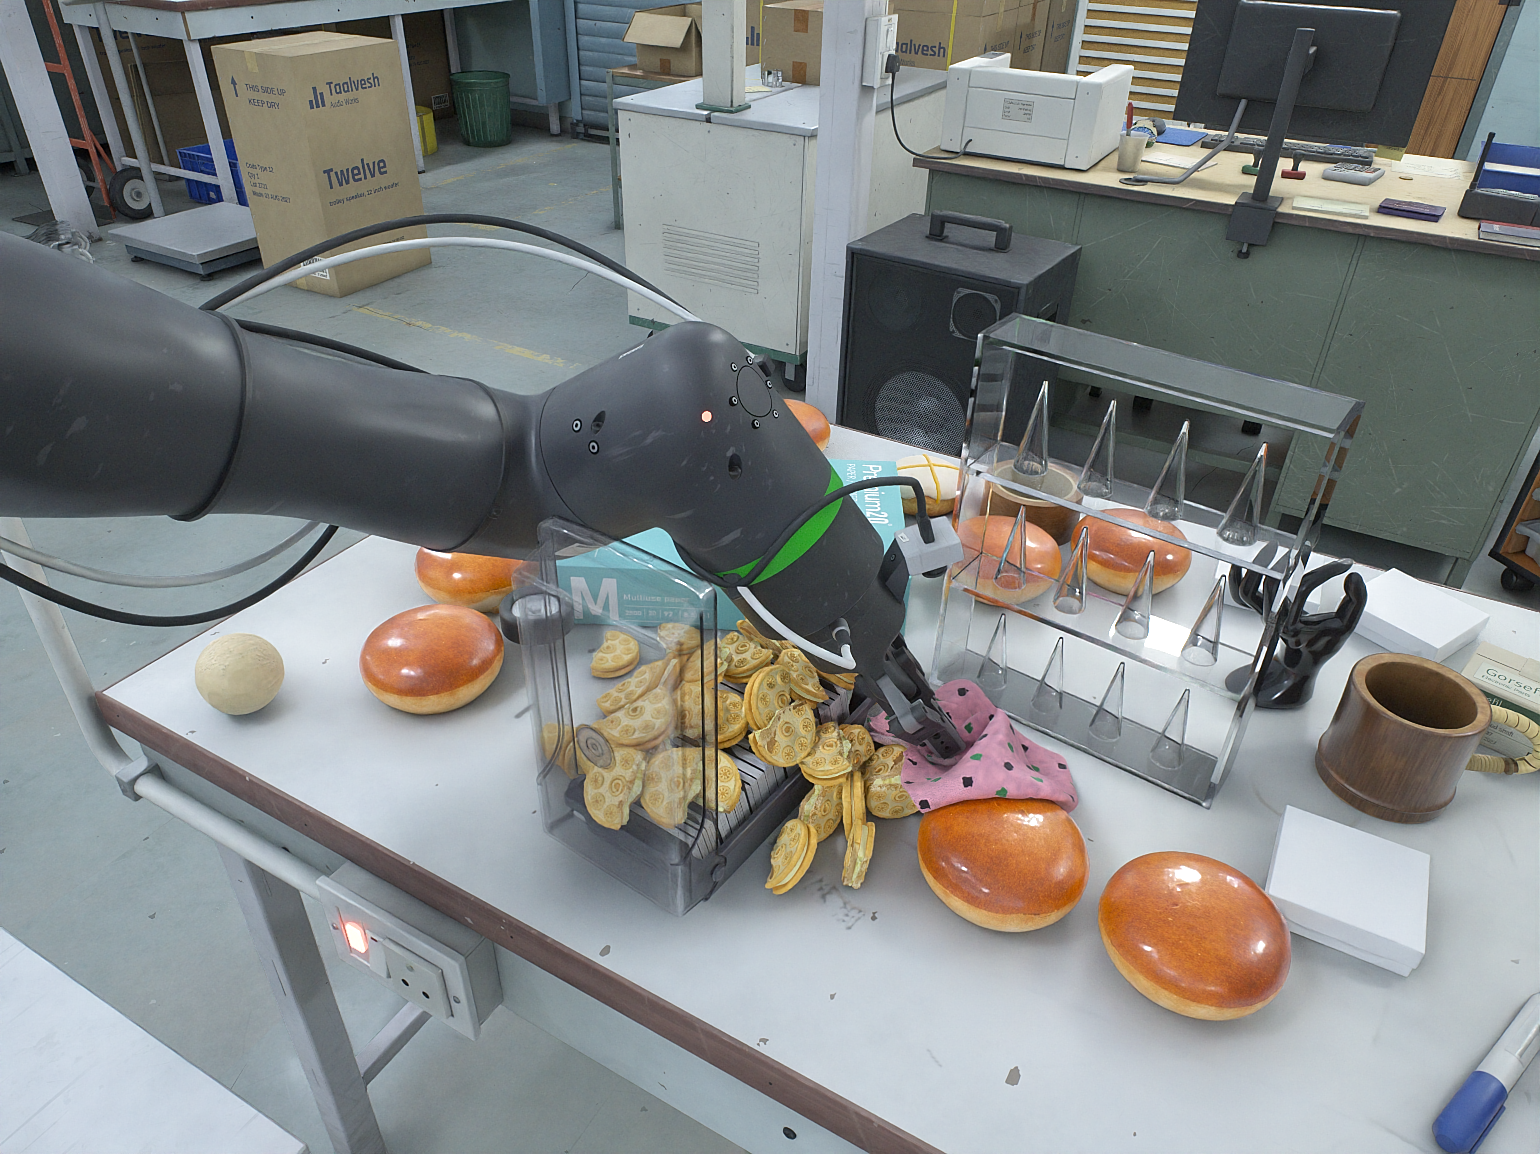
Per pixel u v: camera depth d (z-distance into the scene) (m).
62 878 1.627
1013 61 3.875
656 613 0.919
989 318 2.183
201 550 2.393
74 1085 0.711
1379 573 1.028
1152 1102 0.581
